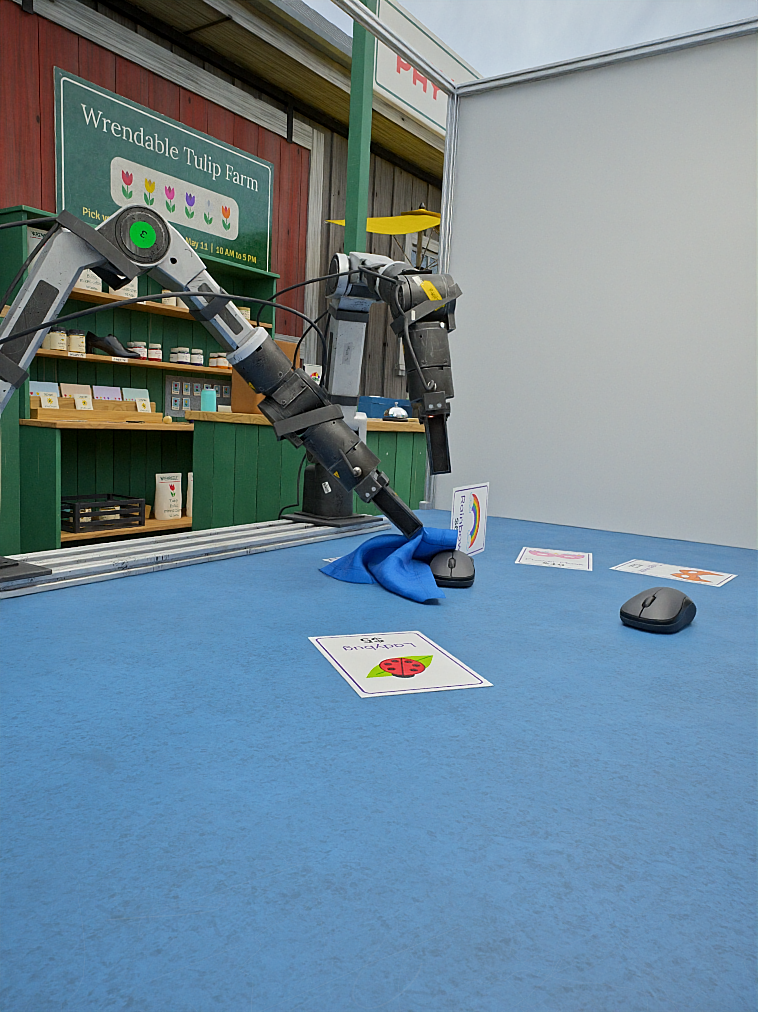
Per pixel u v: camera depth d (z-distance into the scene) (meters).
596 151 1.460
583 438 1.516
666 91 1.385
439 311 0.935
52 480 3.122
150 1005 0.264
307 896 0.325
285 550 1.115
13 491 1.387
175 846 0.357
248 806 0.395
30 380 3.450
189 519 3.838
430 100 2.314
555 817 0.401
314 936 0.301
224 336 0.866
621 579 1.033
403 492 2.457
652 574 1.075
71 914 0.308
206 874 0.337
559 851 0.369
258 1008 0.265
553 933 0.311
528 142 1.532
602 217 1.463
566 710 0.550
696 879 0.354
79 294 3.397
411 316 0.916
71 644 0.640
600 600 0.902
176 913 0.311
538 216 1.532
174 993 0.270
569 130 1.486
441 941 0.302
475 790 0.425
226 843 0.361
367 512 2.304
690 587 1.005
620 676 0.631
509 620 0.789
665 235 1.404
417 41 2.225
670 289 1.406
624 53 1.402
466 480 1.666
